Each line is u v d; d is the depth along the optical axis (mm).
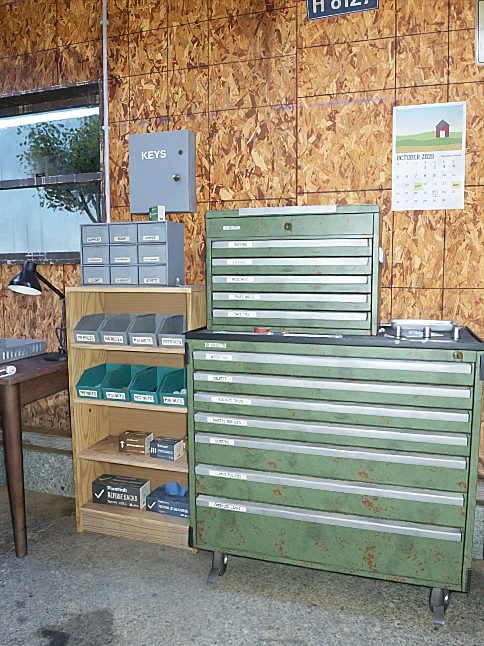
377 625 1611
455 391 1464
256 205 2222
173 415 2302
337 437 1620
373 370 1563
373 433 1549
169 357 2277
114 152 2404
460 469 1514
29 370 2042
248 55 2161
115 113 2381
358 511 1624
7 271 2670
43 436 2613
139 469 2389
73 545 2100
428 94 1964
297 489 1680
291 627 1609
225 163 2244
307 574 1899
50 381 2158
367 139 2052
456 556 1544
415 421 1540
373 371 1563
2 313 2710
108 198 2419
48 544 2105
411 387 1501
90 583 1841
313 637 1562
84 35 2388
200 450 1774
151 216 2125
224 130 2229
